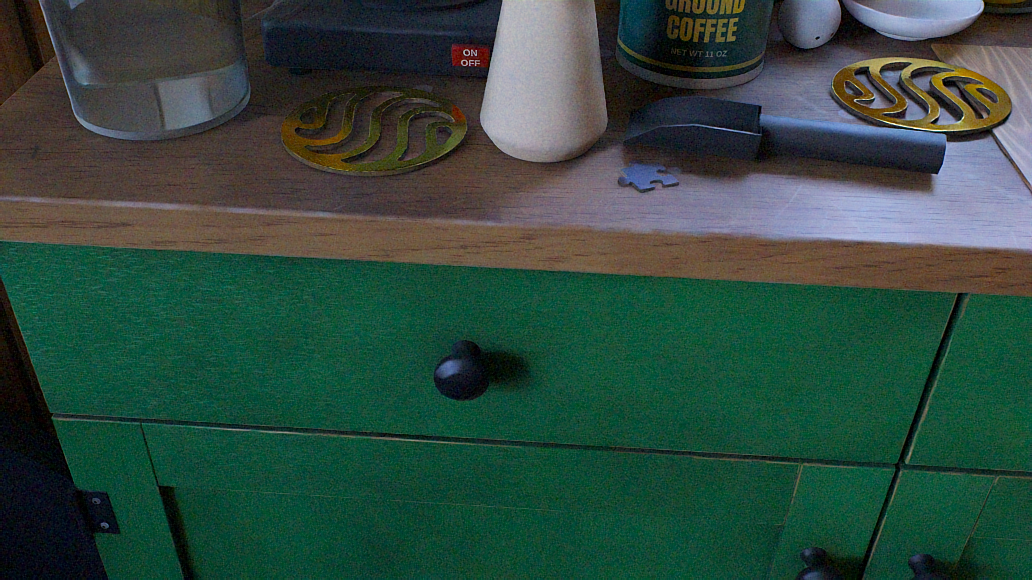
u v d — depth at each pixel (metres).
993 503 0.638
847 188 0.546
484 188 0.537
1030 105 0.629
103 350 0.606
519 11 0.519
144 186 0.531
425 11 0.635
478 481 0.656
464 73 0.633
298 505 0.693
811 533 0.665
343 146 0.571
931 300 0.546
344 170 0.543
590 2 0.525
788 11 0.682
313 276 0.563
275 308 0.578
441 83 0.643
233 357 0.603
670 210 0.523
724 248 0.510
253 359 0.603
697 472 0.638
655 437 0.621
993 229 0.515
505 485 0.656
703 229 0.509
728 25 0.621
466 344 0.582
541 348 0.584
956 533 0.657
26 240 0.535
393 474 0.657
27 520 0.898
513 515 0.685
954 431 0.603
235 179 0.539
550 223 0.511
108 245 0.534
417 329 0.581
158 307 0.583
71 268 0.570
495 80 0.546
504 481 0.654
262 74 0.648
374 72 0.654
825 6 0.673
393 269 0.556
